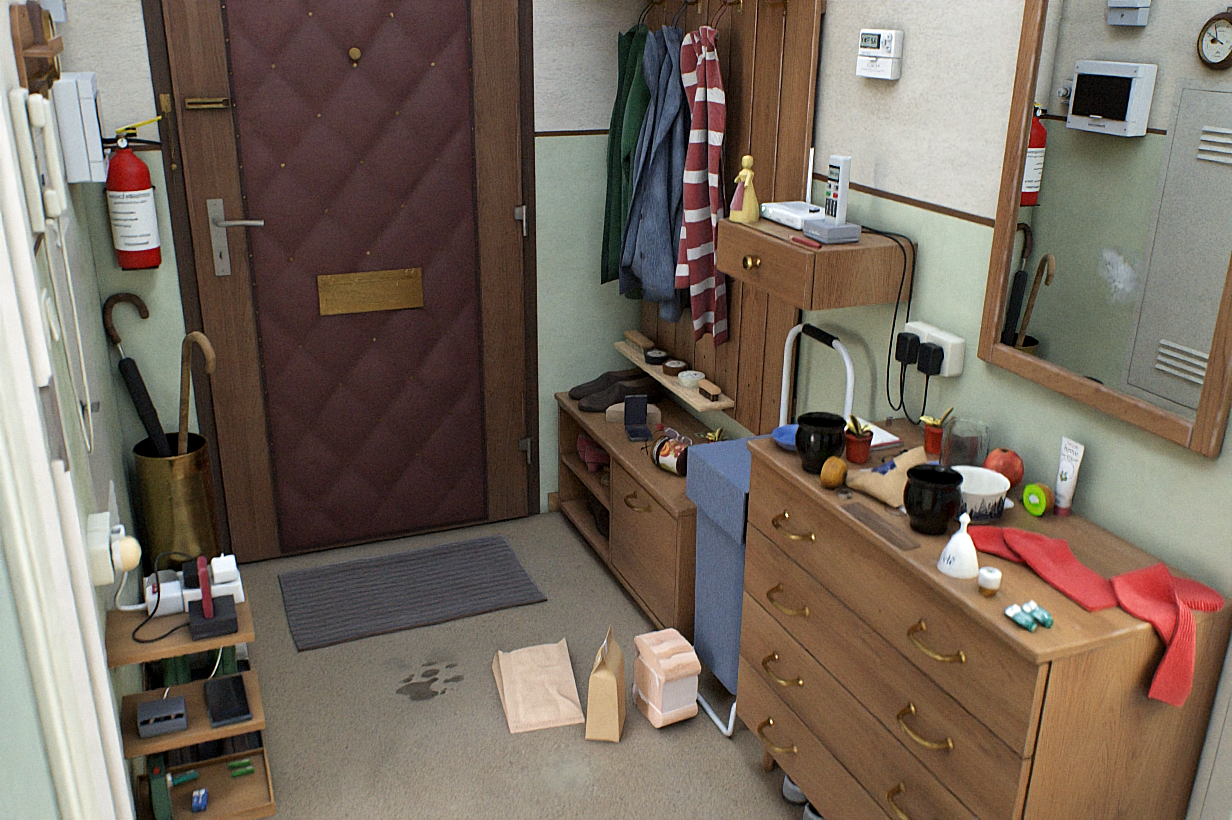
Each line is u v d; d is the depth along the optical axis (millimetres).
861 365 2442
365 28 2926
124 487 2884
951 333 2142
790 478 2043
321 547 3398
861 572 1878
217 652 2618
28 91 1787
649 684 2592
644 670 2605
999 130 1950
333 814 2313
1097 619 1563
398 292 3196
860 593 1889
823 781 2092
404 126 3056
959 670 1659
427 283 3228
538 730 2586
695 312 2924
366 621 3021
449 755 2497
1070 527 1837
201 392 3115
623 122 3086
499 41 3085
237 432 3176
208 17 2789
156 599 1996
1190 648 1568
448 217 3184
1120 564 1718
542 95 3202
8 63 1675
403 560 3348
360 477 3361
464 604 3109
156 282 2974
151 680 2711
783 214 2341
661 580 2866
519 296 3366
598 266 3454
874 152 2299
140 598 2921
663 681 2523
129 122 2819
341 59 2933
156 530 3008
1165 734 1657
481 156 3175
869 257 2170
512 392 3467
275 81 2890
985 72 1964
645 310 3460
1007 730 1573
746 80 2693
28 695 693
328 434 3269
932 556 1736
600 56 3229
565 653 2800
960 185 2064
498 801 2356
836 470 1946
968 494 1813
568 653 2804
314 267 3088
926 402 2242
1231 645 1630
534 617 3059
